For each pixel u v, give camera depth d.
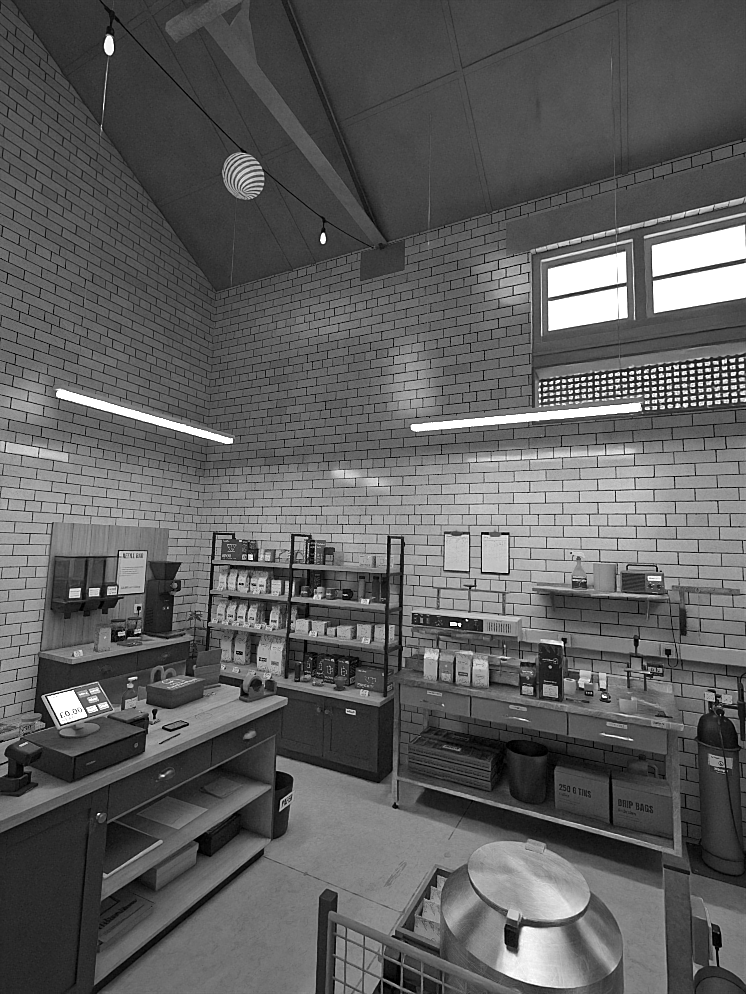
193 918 2.383
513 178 4.035
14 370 3.859
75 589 4.003
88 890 1.886
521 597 3.832
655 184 3.699
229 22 3.665
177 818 2.527
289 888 2.610
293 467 5.001
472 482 4.114
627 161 3.740
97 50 4.035
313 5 3.464
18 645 3.837
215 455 5.529
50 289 4.118
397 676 3.520
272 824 2.888
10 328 3.841
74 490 4.257
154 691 2.756
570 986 0.951
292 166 4.404
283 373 5.196
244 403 5.409
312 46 3.656
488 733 3.837
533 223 4.105
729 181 3.476
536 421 4.041
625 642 3.429
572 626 3.641
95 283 4.474
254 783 2.918
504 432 4.033
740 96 3.291
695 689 3.256
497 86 3.573
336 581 4.622
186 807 2.633
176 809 2.611
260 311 5.446
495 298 4.193
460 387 4.254
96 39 3.977
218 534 5.039
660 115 3.475
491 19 3.291
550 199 4.064
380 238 4.663
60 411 4.167
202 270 5.602
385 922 2.393
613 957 1.015
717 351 3.545
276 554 4.983
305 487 4.905
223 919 2.383
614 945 1.041
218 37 2.907
